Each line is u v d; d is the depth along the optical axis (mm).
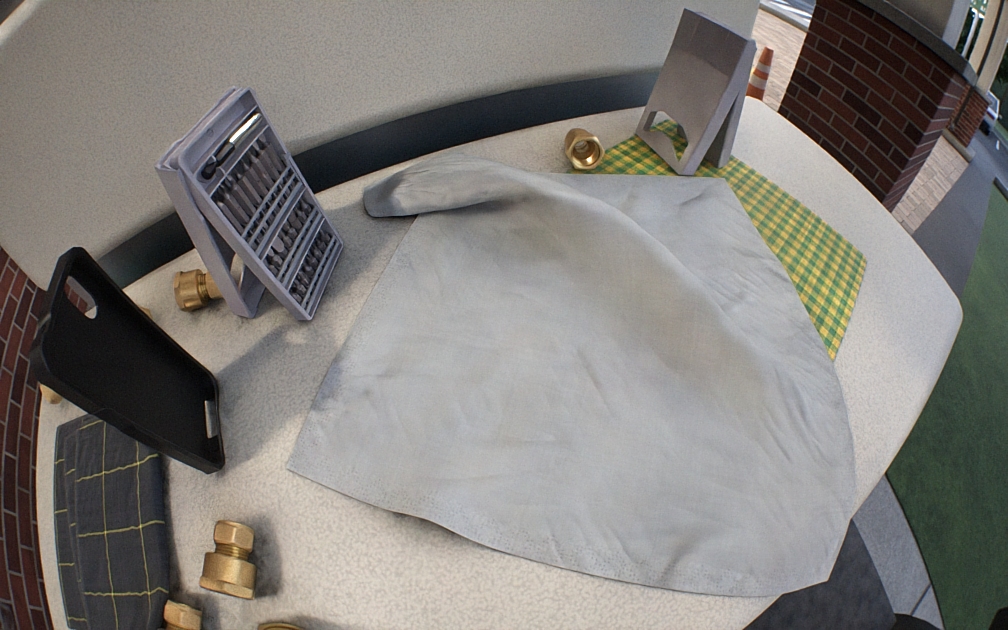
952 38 535
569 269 286
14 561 373
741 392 223
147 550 168
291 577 179
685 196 337
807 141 427
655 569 181
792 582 169
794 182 367
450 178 292
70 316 116
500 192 281
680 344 240
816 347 249
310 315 271
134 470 199
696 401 232
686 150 334
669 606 169
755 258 292
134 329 172
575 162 347
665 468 211
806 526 182
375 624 168
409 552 191
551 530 197
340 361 253
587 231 262
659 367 245
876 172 1076
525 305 273
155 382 180
